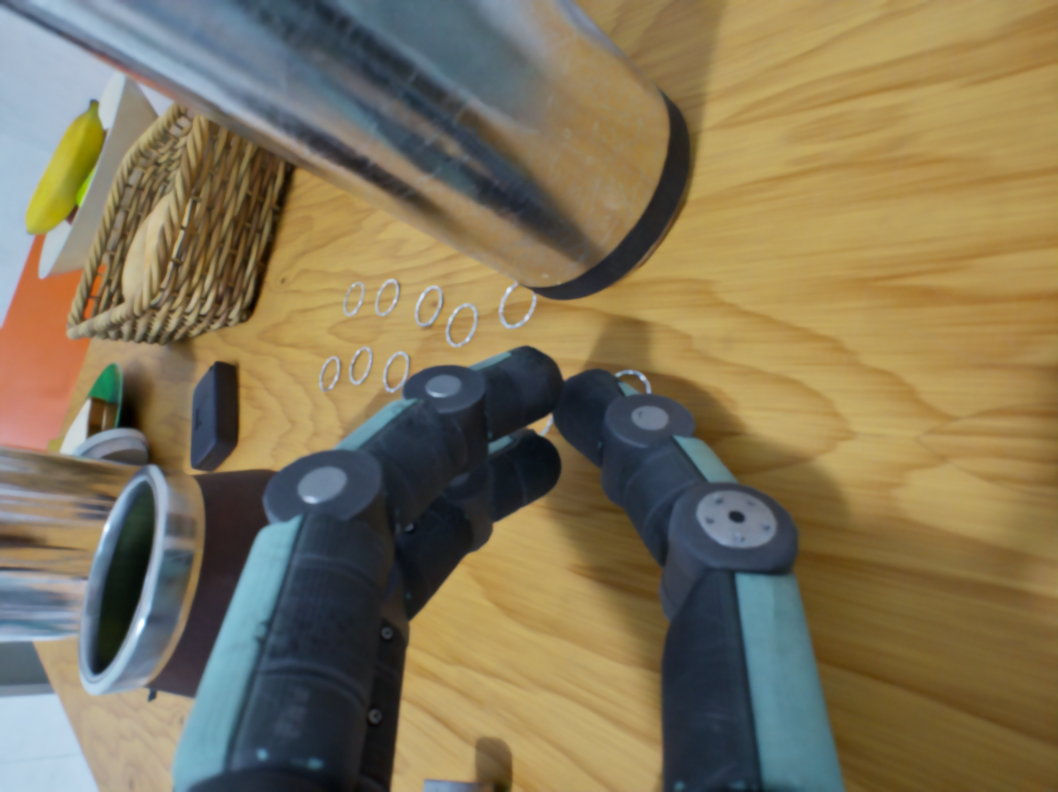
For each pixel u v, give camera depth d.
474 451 0.162
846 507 0.153
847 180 0.175
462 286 0.289
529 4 0.158
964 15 0.165
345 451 0.137
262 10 0.126
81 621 0.234
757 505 0.140
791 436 0.166
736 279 0.191
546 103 0.166
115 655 0.229
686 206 0.211
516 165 0.171
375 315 0.337
